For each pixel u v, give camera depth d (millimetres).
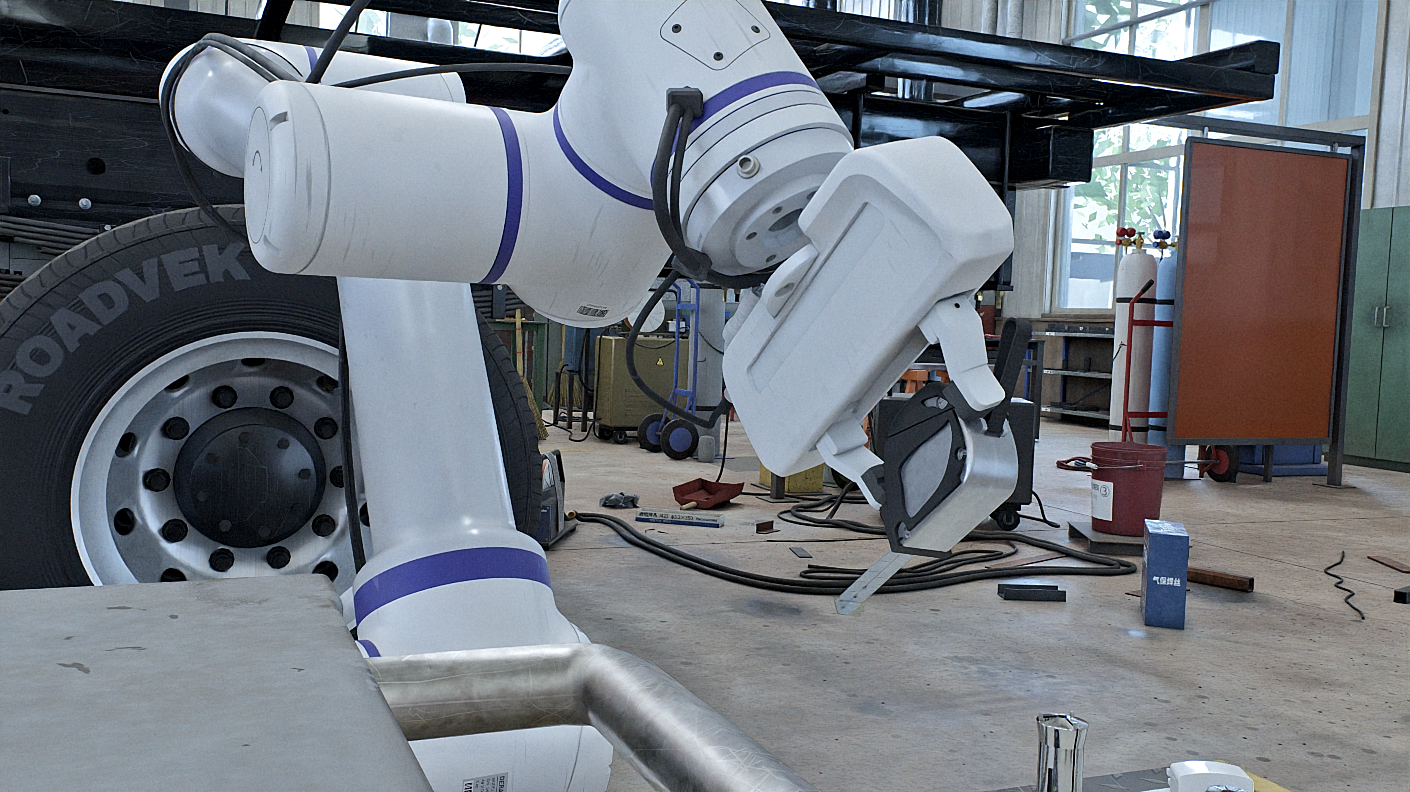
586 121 652
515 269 691
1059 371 11581
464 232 657
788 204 594
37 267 9663
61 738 190
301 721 201
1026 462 5288
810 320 597
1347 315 7391
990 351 9516
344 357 1151
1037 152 3662
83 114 2736
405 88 1183
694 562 4285
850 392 584
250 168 663
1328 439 7355
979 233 508
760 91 589
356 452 2512
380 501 1005
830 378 590
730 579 4093
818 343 592
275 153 609
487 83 3080
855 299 563
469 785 883
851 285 563
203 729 196
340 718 203
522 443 2364
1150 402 7570
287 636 251
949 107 3622
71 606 270
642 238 698
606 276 720
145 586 291
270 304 2165
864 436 622
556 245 687
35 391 2026
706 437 7450
